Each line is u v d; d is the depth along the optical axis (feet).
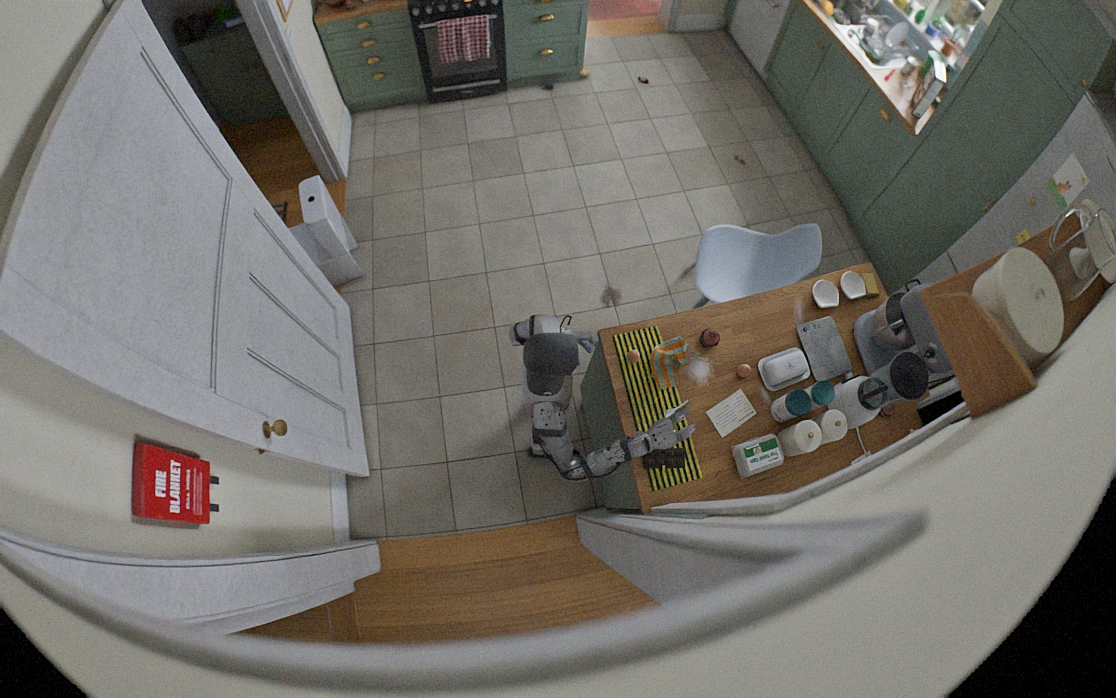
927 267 6.711
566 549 6.066
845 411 4.106
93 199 2.505
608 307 8.427
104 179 2.660
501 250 9.186
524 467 6.844
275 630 5.088
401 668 0.628
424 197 9.973
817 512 1.482
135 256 2.876
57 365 1.811
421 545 6.115
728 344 4.970
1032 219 4.409
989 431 1.174
